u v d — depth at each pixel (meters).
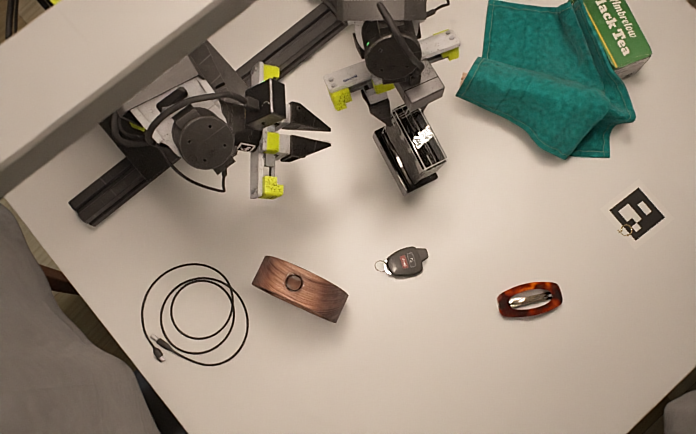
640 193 1.000
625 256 0.980
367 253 0.986
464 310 0.967
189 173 1.016
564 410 0.935
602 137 1.013
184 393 0.947
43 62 0.214
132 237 0.996
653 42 1.051
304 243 0.991
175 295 0.973
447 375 0.948
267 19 1.068
